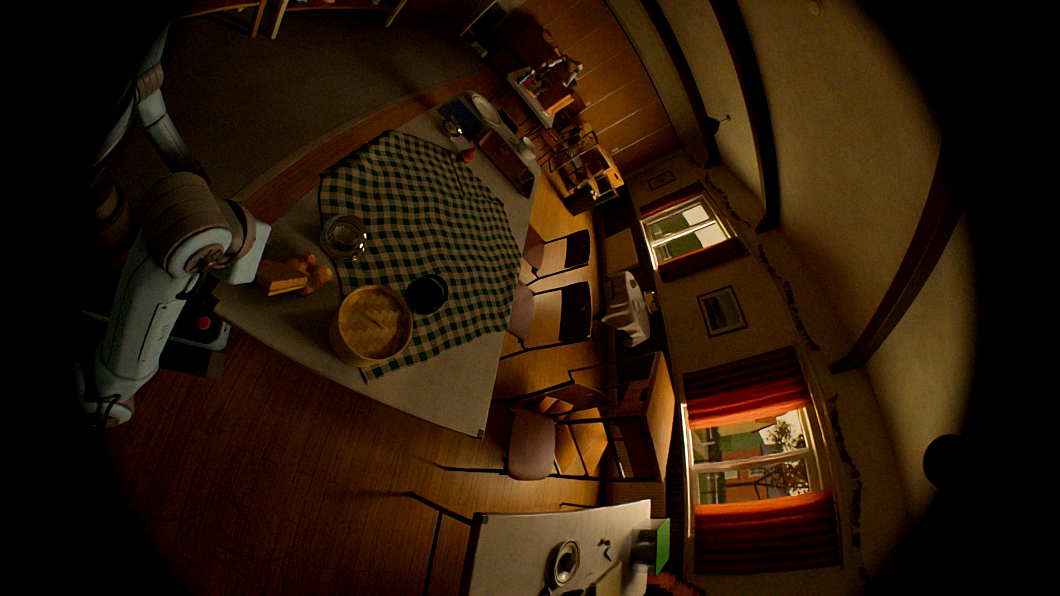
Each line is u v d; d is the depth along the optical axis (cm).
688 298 319.7
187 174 10.3
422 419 59.6
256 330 35.5
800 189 177.7
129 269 8.2
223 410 59.0
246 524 49.1
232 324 32.2
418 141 85.0
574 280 345.5
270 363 79.4
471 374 75.4
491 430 162.6
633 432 130.4
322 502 75.6
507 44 340.0
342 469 88.1
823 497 109.2
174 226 9.5
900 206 62.5
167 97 41.2
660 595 119.4
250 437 64.0
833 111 86.2
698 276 324.9
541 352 235.1
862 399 122.8
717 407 221.0
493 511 139.2
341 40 137.4
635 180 554.8
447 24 314.0
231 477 52.6
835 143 100.2
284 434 75.0
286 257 43.1
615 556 103.4
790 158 171.2
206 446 49.4
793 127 141.5
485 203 107.8
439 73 243.9
